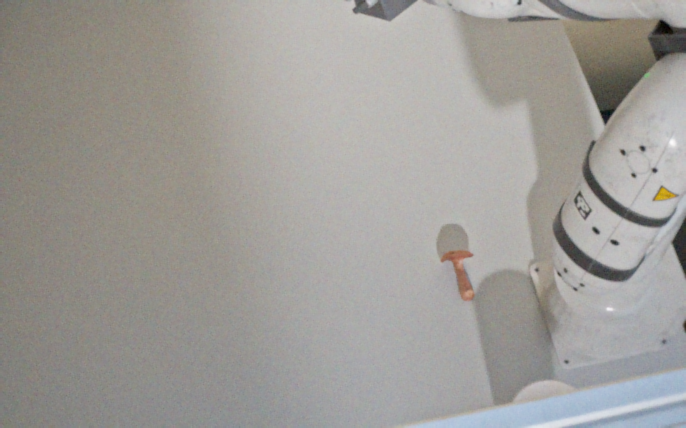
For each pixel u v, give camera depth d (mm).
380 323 1304
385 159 1415
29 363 1269
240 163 1408
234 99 1457
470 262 1345
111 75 1473
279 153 1417
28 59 1485
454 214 1378
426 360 1282
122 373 1266
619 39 2394
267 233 1360
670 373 257
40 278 1323
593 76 2488
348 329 1299
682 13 886
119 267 1333
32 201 1376
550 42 1515
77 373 1265
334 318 1306
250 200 1382
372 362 1279
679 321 1268
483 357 1284
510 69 1490
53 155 1410
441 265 1342
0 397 1248
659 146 864
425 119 1447
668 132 859
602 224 958
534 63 1496
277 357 1280
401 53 1499
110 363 1272
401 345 1290
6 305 1305
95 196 1381
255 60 1489
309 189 1391
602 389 254
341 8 1536
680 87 870
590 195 950
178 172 1400
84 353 1277
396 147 1424
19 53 1490
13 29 1510
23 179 1391
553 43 1514
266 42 1504
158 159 1409
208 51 1495
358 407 1252
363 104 1456
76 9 1529
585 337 1255
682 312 1249
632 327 1226
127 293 1316
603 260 995
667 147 862
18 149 1413
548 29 1526
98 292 1316
